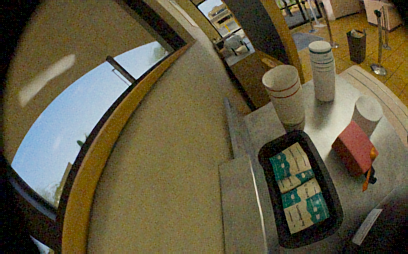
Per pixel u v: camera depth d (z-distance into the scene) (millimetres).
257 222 139
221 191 212
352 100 260
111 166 88
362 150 141
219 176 247
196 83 389
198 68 495
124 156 106
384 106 156
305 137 291
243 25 768
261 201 167
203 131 282
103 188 70
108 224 54
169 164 157
